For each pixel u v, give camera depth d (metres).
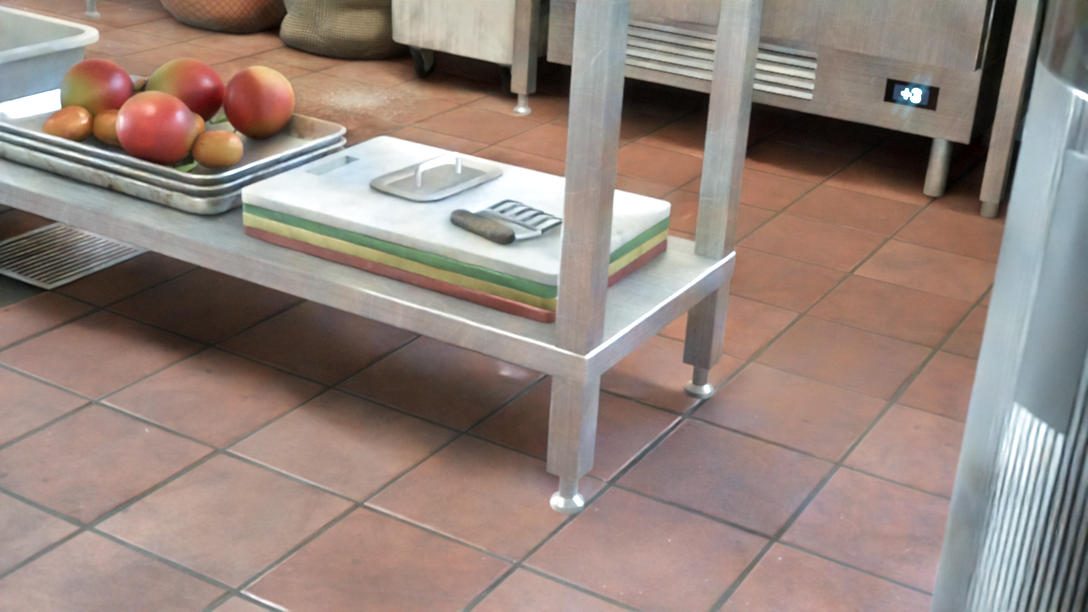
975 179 2.836
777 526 1.604
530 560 1.514
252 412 1.779
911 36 2.559
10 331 1.952
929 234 2.521
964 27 2.507
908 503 1.668
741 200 2.638
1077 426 0.640
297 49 3.487
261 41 3.537
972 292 2.282
